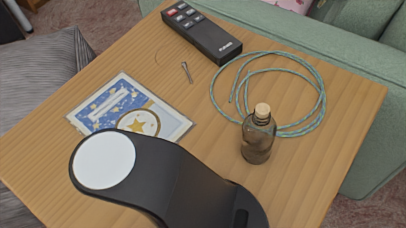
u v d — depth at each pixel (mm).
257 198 358
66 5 1670
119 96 461
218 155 395
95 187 197
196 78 473
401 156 575
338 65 519
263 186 366
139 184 197
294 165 378
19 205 794
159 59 504
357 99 427
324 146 390
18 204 790
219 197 286
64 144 423
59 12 1638
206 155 396
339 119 411
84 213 365
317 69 464
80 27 1551
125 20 1554
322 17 810
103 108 450
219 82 465
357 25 555
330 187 359
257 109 309
